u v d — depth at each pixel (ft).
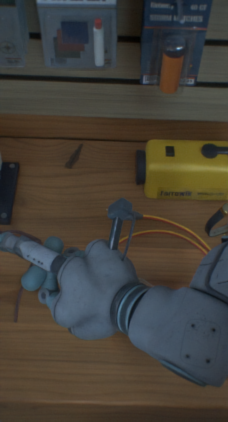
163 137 3.371
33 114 3.158
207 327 1.899
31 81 2.979
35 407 2.531
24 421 2.783
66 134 3.368
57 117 3.264
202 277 1.957
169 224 3.045
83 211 3.077
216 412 2.536
